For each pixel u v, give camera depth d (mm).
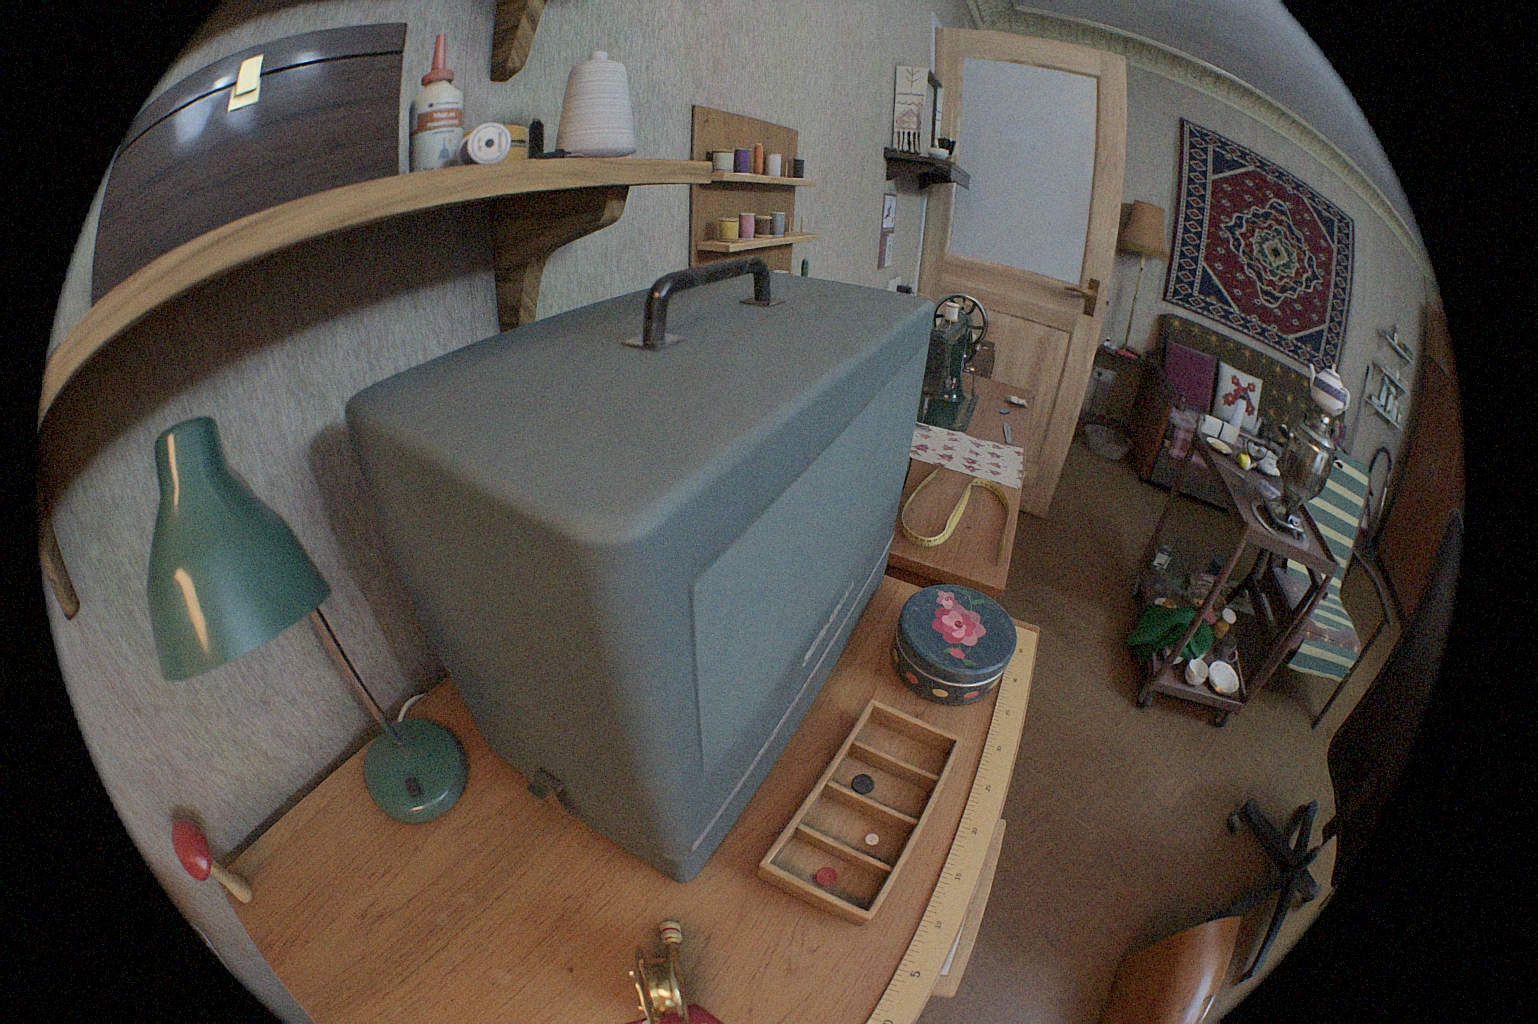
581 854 350
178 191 82
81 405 95
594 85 326
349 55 133
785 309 399
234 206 120
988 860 584
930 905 311
